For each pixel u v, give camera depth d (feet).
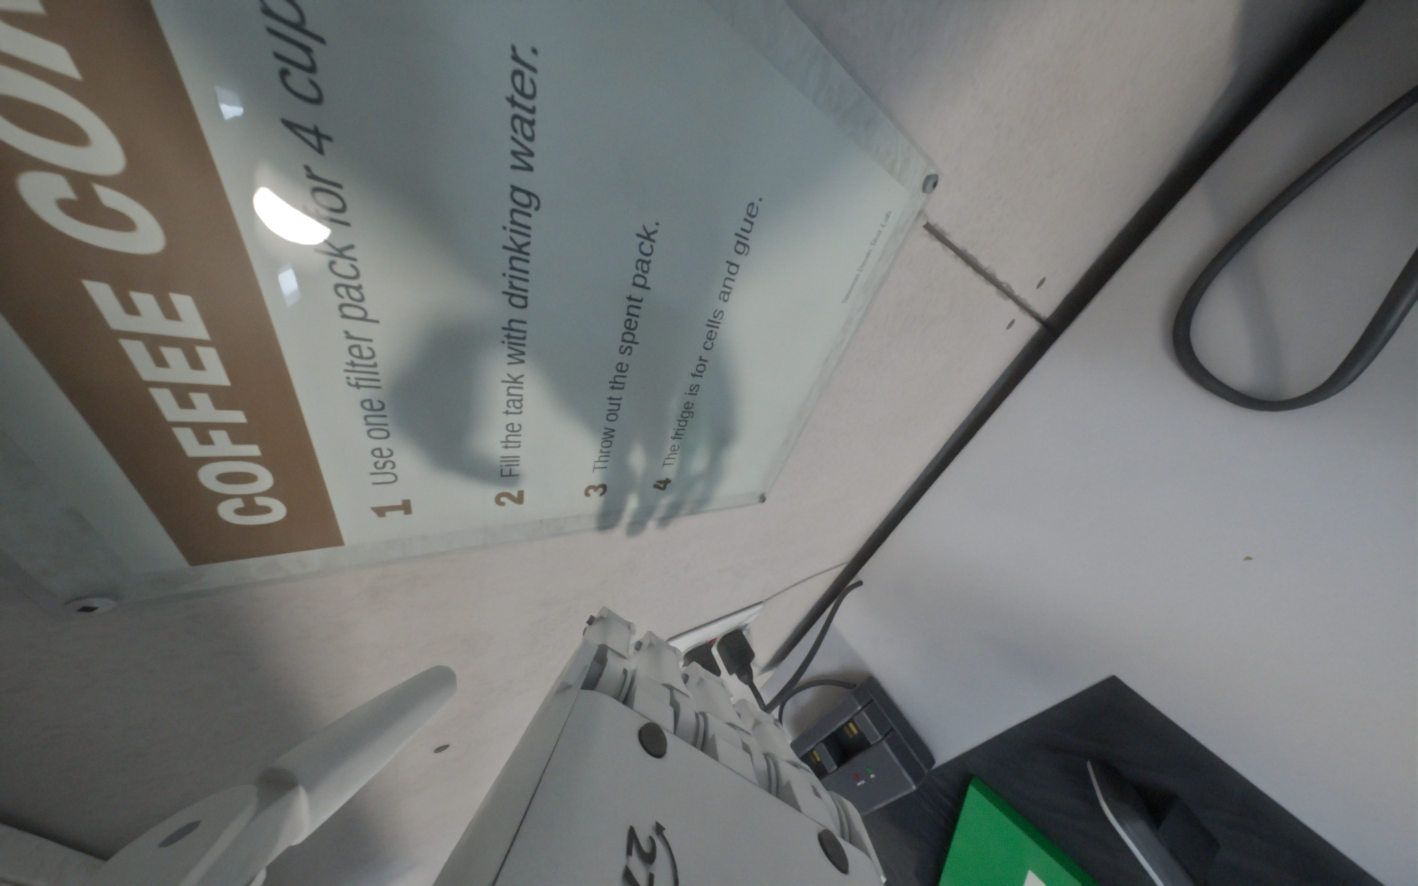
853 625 1.540
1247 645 0.764
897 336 0.707
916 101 0.427
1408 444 0.643
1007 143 0.542
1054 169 0.636
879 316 0.640
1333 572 0.693
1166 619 0.845
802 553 1.213
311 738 0.211
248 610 0.398
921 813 1.317
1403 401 0.645
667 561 0.789
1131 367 0.879
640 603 0.844
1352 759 0.691
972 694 1.172
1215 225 0.786
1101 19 0.493
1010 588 1.082
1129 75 0.587
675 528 0.725
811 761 1.633
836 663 1.619
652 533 0.694
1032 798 1.053
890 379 0.797
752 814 0.190
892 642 1.395
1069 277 0.939
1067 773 0.990
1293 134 0.722
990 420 1.115
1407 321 0.643
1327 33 0.822
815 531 1.146
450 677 0.273
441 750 0.783
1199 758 0.816
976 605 1.156
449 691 0.270
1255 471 0.750
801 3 0.318
